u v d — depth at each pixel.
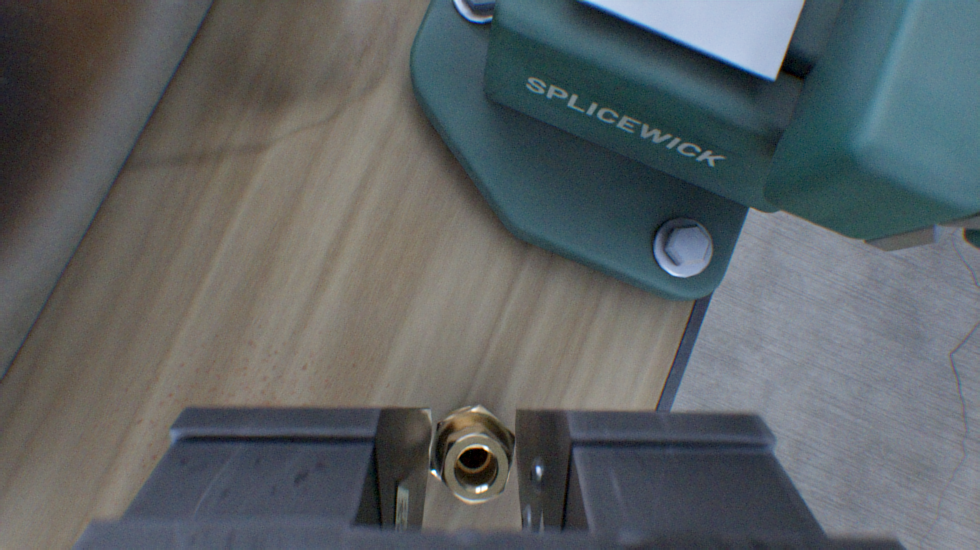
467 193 0.182
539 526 0.102
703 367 0.933
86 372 0.171
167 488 0.064
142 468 0.169
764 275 0.952
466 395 0.176
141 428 0.170
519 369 0.178
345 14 0.185
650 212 0.170
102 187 0.169
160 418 0.171
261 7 0.184
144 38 0.159
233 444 0.070
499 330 0.179
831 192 0.112
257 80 0.181
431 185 0.182
